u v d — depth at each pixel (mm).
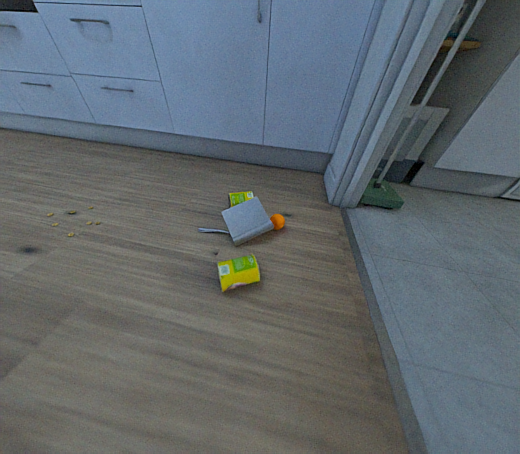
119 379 303
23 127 1354
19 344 331
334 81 769
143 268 480
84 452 243
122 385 298
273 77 803
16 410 268
